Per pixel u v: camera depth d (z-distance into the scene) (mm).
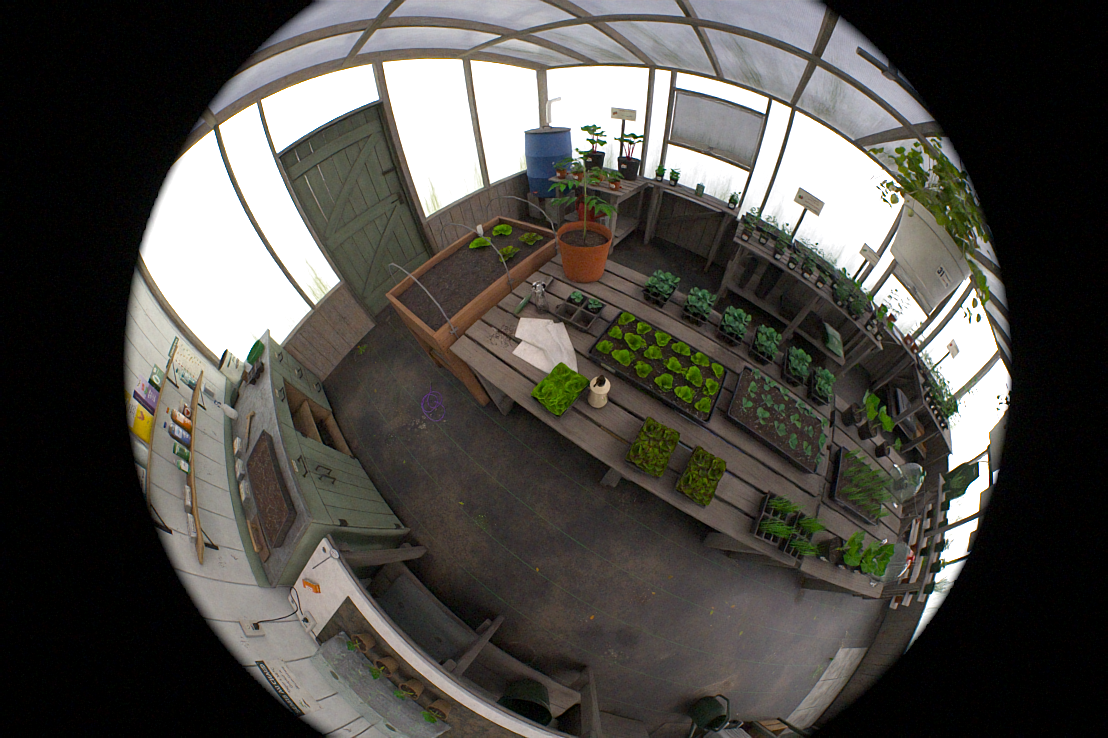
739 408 862
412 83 1010
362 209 1549
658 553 1217
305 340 1547
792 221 1688
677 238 2746
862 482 569
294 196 868
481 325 1167
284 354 1282
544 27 663
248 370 899
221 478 367
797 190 1421
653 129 1891
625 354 967
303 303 1449
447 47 866
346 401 1766
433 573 1131
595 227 1237
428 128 1501
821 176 1120
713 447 841
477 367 1047
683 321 1160
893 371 1278
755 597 926
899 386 1382
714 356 1052
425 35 543
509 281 1311
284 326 1339
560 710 486
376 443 1584
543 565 1208
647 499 1405
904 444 1167
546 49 1214
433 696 252
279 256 1043
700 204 2218
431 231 2247
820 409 875
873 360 1646
